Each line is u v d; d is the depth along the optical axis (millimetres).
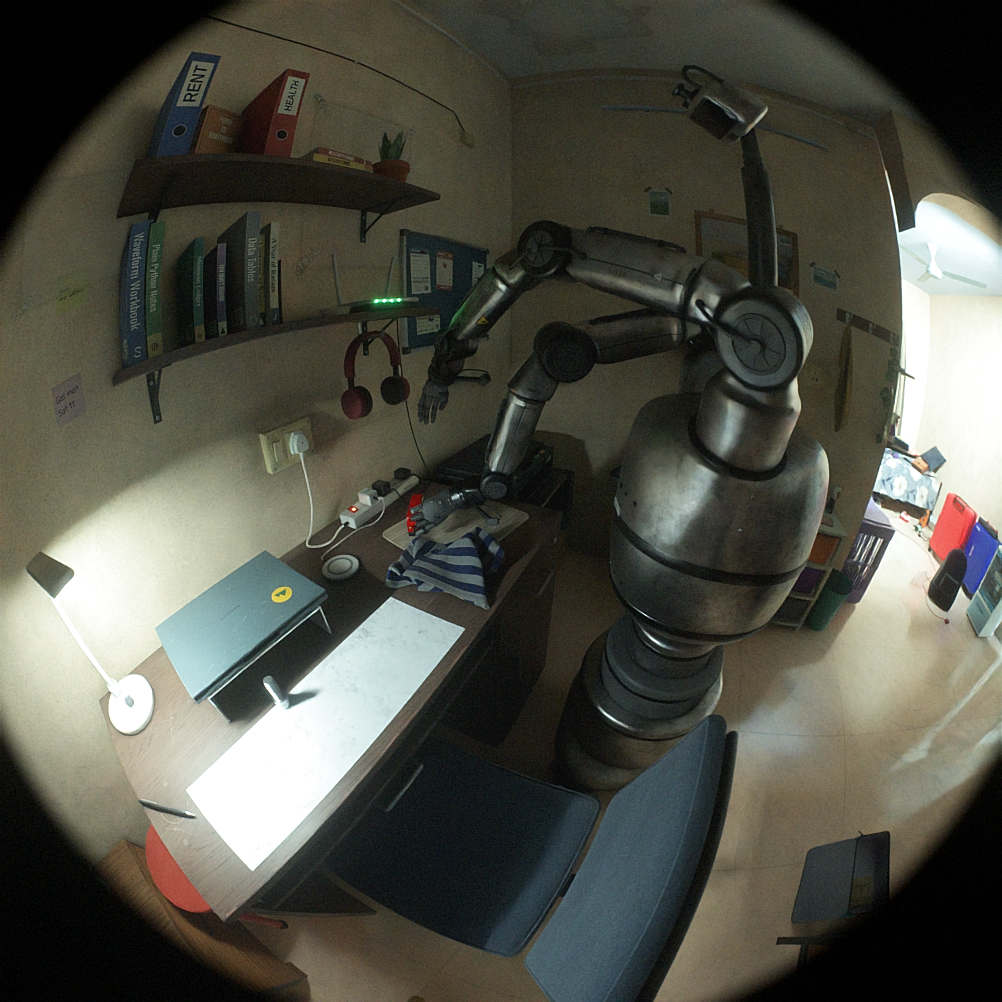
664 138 967
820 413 1218
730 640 513
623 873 209
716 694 714
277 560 642
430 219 1009
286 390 749
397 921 410
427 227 1012
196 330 401
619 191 1211
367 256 842
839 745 726
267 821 254
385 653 578
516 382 636
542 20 458
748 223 368
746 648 1357
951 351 1316
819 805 531
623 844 272
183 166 195
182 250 377
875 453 1107
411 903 309
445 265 1140
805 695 1029
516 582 770
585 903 216
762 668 1233
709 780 232
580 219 1355
